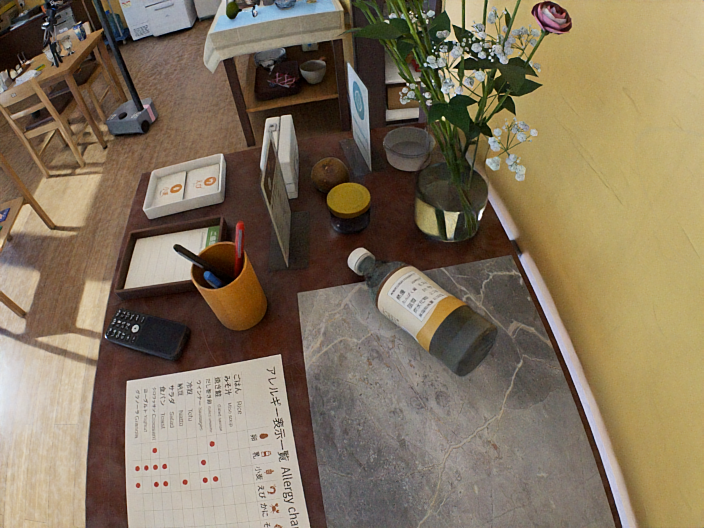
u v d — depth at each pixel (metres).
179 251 0.405
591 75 0.319
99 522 0.328
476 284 0.497
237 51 1.831
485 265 0.514
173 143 2.470
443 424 0.394
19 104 3.524
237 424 0.405
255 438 0.395
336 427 0.399
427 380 0.425
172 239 0.568
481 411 0.398
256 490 0.360
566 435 0.370
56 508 1.106
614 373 0.360
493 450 0.371
